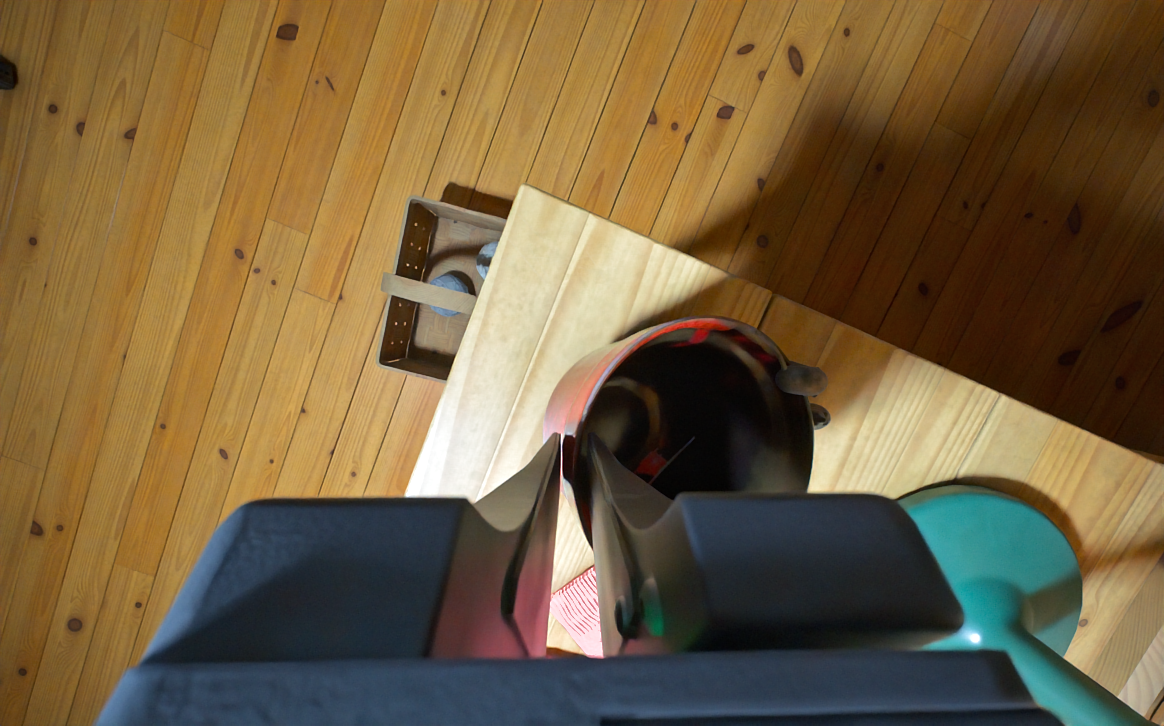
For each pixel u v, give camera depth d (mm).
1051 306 989
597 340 232
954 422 246
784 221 940
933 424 245
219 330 929
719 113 905
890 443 246
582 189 916
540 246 224
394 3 854
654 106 898
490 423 236
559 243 224
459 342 947
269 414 958
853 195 939
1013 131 931
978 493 237
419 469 238
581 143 903
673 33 880
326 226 908
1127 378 1020
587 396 135
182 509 981
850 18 888
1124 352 1010
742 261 949
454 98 882
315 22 853
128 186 883
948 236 958
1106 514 257
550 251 224
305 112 875
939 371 241
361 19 855
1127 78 925
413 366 877
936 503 235
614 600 80
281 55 859
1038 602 236
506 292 227
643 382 227
